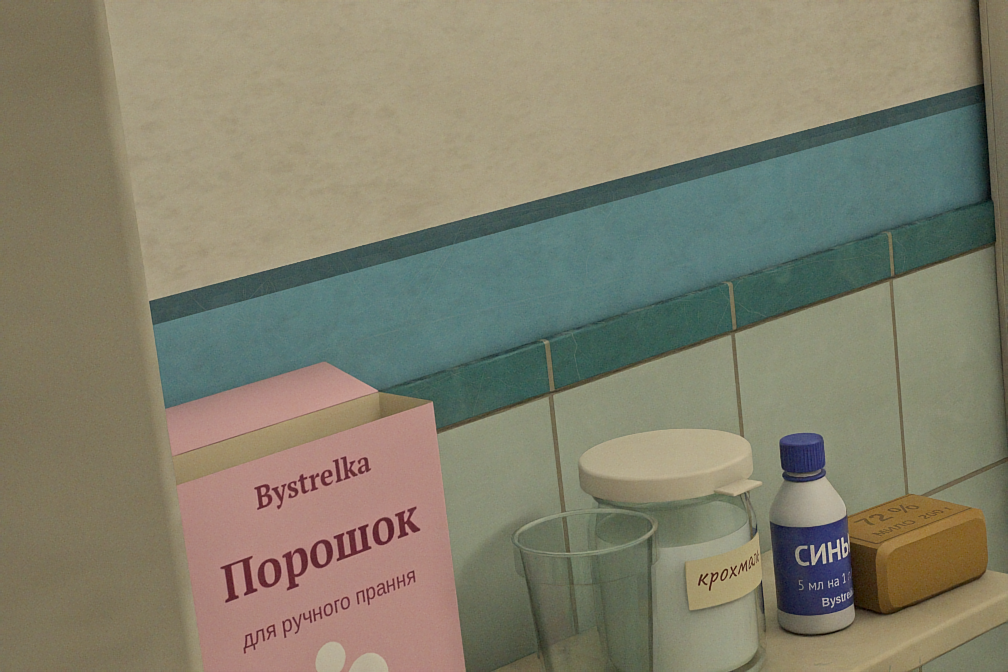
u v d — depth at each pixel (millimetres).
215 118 1099
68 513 120
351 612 1059
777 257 1383
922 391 1482
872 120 1432
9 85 115
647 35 1291
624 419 1298
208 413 1077
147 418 122
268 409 1085
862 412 1442
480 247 1221
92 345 120
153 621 124
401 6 1170
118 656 123
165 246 1086
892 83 1442
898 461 1471
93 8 118
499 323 1235
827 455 1422
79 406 120
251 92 1111
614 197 1285
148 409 122
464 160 1208
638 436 1220
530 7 1229
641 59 1290
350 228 1160
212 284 1106
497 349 1236
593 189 1273
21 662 119
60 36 117
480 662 1240
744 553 1168
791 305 1384
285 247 1134
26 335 117
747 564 1170
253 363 1127
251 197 1117
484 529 1233
